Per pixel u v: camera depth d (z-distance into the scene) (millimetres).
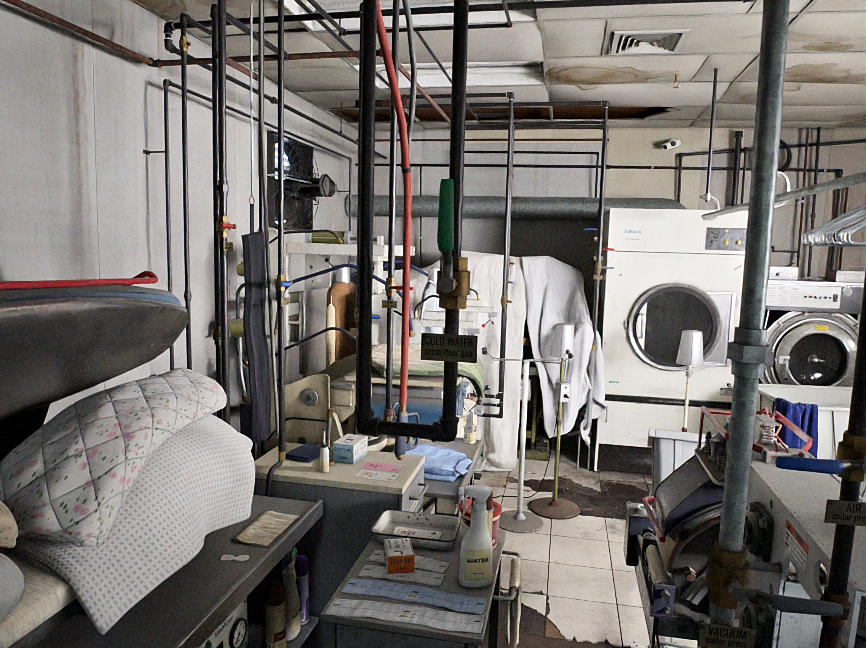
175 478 1513
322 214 5342
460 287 657
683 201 5582
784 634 1191
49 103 2467
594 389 4400
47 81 2450
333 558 2230
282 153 2128
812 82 3817
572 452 5105
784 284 4237
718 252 4247
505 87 4331
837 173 5296
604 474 4615
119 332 1778
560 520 3805
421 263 6052
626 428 4514
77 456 1352
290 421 2702
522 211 5535
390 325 2429
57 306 1454
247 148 4038
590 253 5804
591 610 2846
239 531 1917
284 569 1899
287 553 1915
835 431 3581
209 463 1624
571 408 4382
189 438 1653
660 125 5399
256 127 4139
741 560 707
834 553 754
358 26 3220
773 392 4147
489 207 5582
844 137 5250
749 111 4718
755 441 1523
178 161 3328
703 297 4277
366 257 683
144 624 1428
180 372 1823
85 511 1267
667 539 1727
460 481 2666
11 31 2271
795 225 5414
